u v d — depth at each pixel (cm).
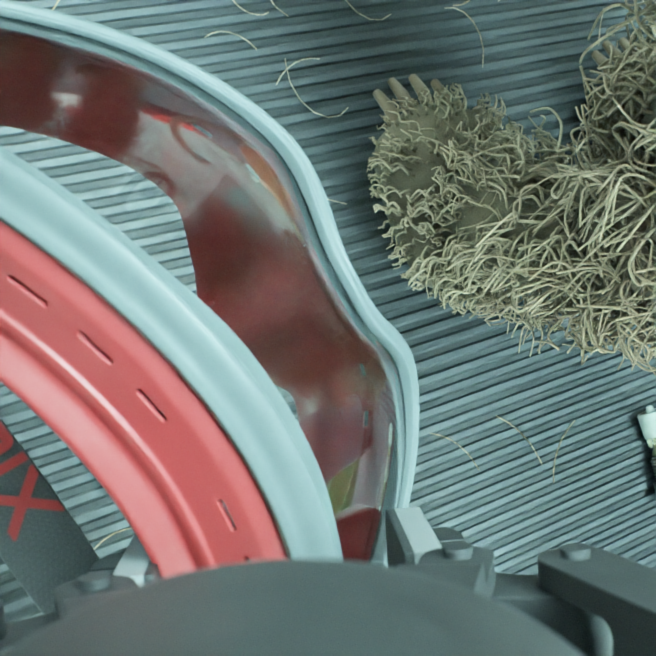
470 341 41.5
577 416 44.1
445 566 15.3
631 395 45.5
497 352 42.2
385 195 36.6
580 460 44.1
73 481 33.9
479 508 41.5
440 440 40.7
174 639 6.9
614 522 44.9
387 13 40.1
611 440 44.9
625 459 45.3
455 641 7.2
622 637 15.3
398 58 40.3
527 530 42.7
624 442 45.3
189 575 8.3
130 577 17.1
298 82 38.2
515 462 42.5
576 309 32.7
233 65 37.0
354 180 39.2
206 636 6.8
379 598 7.7
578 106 44.5
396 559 20.0
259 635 6.8
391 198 37.8
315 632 6.9
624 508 45.2
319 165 38.5
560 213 32.2
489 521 41.8
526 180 32.5
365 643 6.7
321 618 7.1
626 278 31.0
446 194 36.2
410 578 8.5
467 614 8.0
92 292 16.1
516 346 42.6
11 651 8.1
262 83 37.5
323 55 38.7
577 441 44.0
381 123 39.8
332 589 7.8
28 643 8.0
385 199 36.8
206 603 7.5
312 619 7.1
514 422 42.5
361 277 39.2
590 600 16.0
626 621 15.2
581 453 44.1
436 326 40.8
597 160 30.2
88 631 7.5
